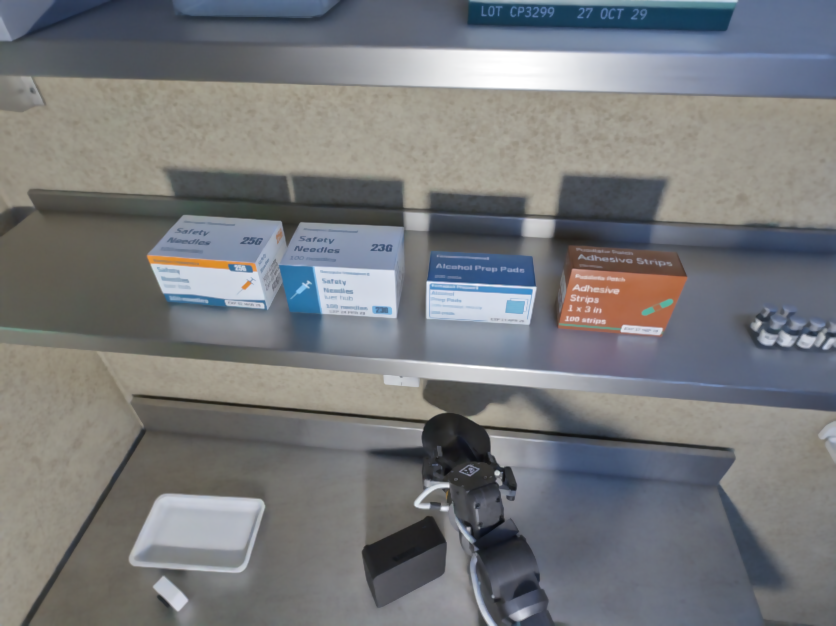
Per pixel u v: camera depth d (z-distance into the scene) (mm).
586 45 340
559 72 344
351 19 403
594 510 1009
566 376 538
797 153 621
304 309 608
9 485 851
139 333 588
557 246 710
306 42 353
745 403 533
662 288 530
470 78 353
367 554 817
